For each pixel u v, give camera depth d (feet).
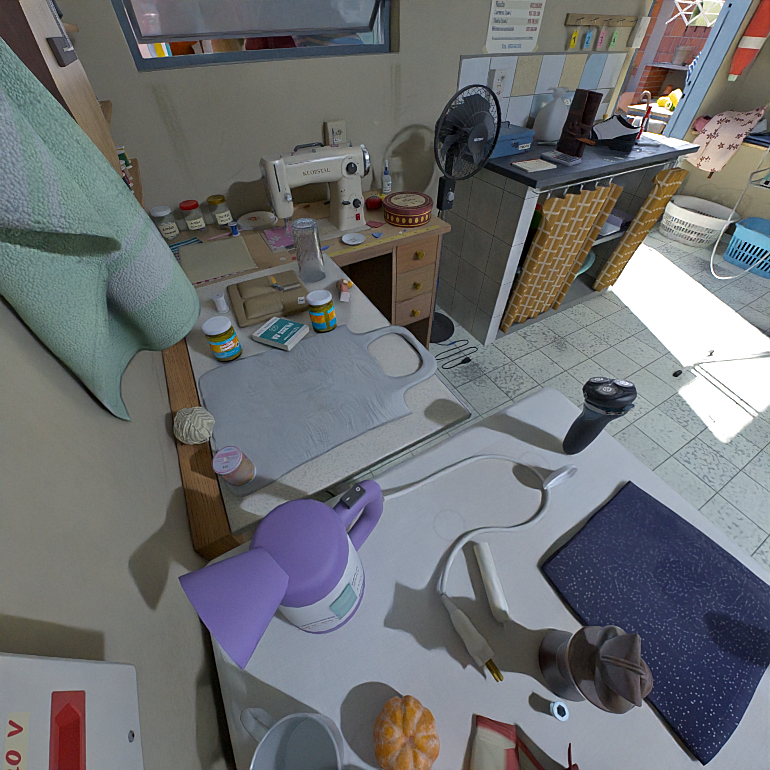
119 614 0.885
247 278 3.119
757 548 3.864
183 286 1.240
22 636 0.601
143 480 1.354
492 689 1.106
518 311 6.169
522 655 1.166
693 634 1.163
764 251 7.661
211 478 1.776
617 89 6.040
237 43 3.935
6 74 0.727
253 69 3.517
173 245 3.840
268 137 3.987
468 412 2.056
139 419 1.565
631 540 1.399
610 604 1.223
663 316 6.890
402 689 1.110
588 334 6.518
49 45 1.199
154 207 3.757
